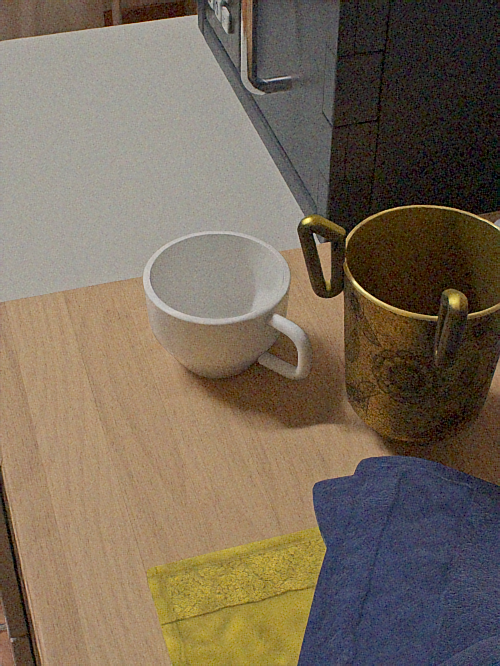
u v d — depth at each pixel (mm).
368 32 778
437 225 664
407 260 678
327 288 631
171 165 975
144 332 751
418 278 686
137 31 1142
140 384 717
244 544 624
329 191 855
